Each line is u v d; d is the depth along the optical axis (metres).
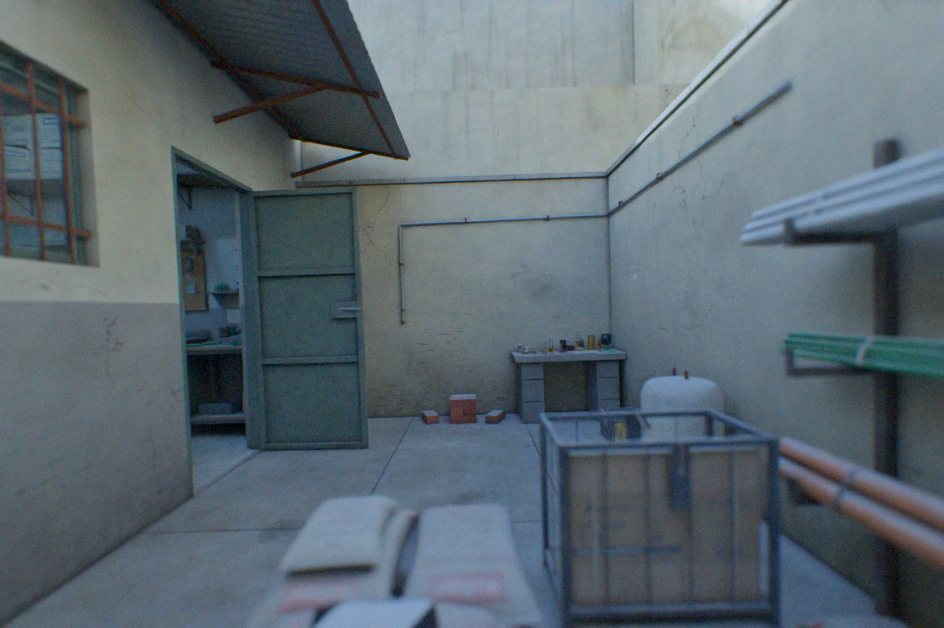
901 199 1.033
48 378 1.720
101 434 1.954
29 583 1.622
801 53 1.743
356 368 3.364
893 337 1.379
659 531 1.416
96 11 2.001
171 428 2.402
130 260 2.153
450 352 4.293
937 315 1.264
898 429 1.393
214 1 2.233
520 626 1.153
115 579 1.772
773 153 1.922
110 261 2.033
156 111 2.367
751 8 3.844
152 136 2.331
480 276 4.268
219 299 4.244
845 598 1.520
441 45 6.561
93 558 1.893
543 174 4.204
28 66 1.708
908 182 1.041
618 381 3.904
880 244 1.380
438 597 1.175
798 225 1.361
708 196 2.457
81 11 1.923
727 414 2.341
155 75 2.368
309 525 1.323
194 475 2.910
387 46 6.564
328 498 2.480
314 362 3.341
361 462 3.054
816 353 1.512
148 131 2.303
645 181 3.329
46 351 1.716
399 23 6.552
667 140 2.940
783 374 1.905
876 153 1.384
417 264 4.266
